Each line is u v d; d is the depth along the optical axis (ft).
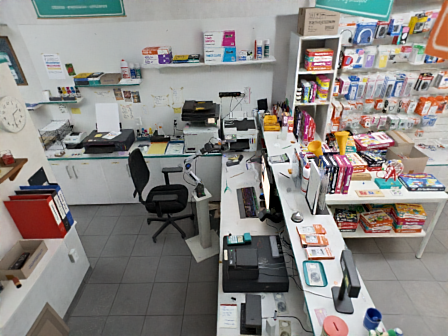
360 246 10.554
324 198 6.695
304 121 11.266
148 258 10.471
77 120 13.116
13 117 6.597
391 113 12.213
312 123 11.140
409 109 11.834
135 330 8.258
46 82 12.259
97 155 11.928
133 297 9.157
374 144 10.412
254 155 11.254
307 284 5.184
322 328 4.280
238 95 12.246
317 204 7.101
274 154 9.373
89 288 9.509
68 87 12.178
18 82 12.332
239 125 11.421
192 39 11.289
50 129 12.092
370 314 4.577
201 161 11.870
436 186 8.804
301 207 7.052
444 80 10.920
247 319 5.387
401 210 9.389
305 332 5.484
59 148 12.512
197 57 10.952
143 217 12.401
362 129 12.605
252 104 12.573
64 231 6.916
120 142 11.882
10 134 6.614
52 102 12.016
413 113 12.192
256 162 10.582
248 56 10.924
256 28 11.053
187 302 8.928
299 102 10.747
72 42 11.431
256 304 5.634
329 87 10.647
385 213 9.763
